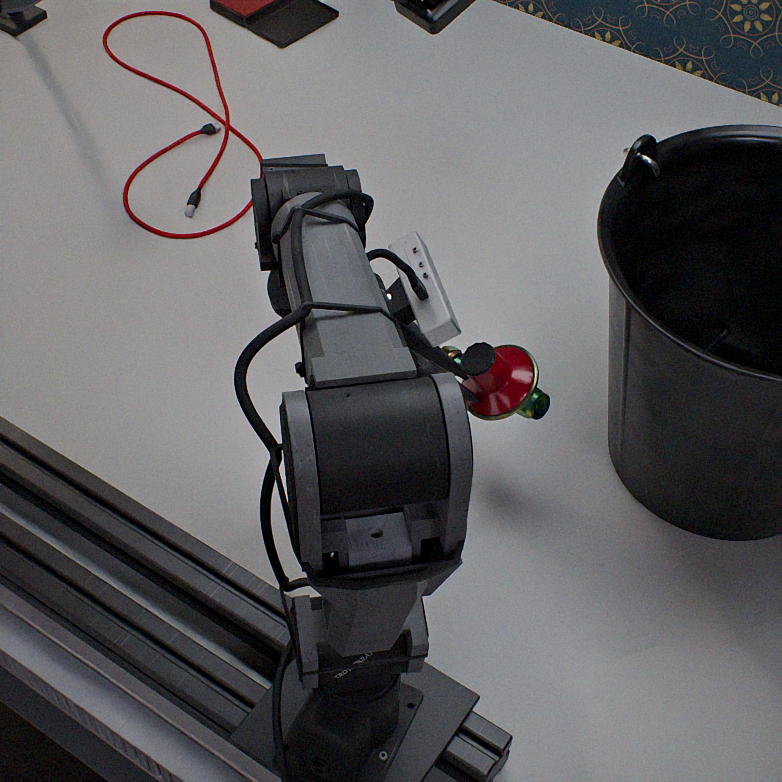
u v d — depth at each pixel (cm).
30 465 106.1
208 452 112.6
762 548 106.7
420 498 55.2
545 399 102.1
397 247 91.0
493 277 129.2
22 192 137.0
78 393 117.1
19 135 144.0
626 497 110.1
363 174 140.4
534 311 125.9
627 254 103.9
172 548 101.4
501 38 160.0
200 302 125.8
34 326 123.0
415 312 87.7
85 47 156.6
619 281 90.8
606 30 158.8
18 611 100.9
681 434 96.6
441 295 87.5
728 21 147.8
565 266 130.6
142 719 95.0
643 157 98.8
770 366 117.4
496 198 138.0
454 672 98.0
